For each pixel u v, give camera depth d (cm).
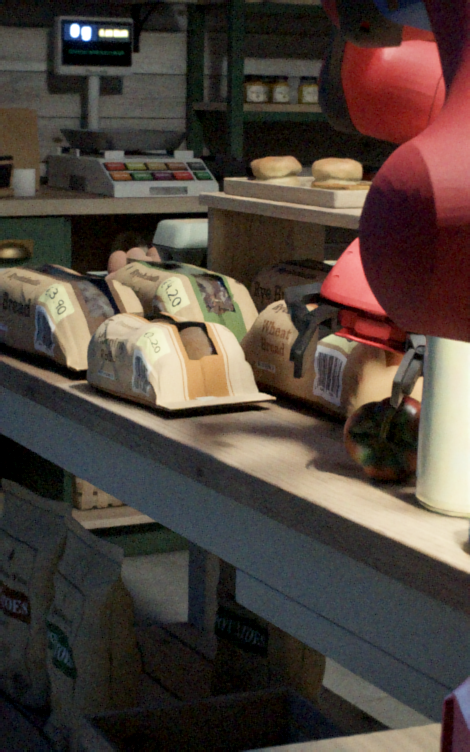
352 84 145.0
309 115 446.0
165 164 406.1
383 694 322.6
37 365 201.2
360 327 141.0
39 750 242.7
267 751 103.5
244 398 174.4
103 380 180.6
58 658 237.1
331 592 145.0
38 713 257.0
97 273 283.0
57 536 253.2
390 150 492.8
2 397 220.8
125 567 405.7
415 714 312.5
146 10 450.9
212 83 463.2
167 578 397.1
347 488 141.1
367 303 138.6
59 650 237.4
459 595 118.5
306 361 138.0
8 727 251.3
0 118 410.2
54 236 385.3
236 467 149.0
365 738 105.9
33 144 415.1
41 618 254.4
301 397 174.9
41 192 407.8
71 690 233.3
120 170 398.6
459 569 118.3
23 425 214.1
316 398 171.6
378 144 490.6
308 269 220.4
